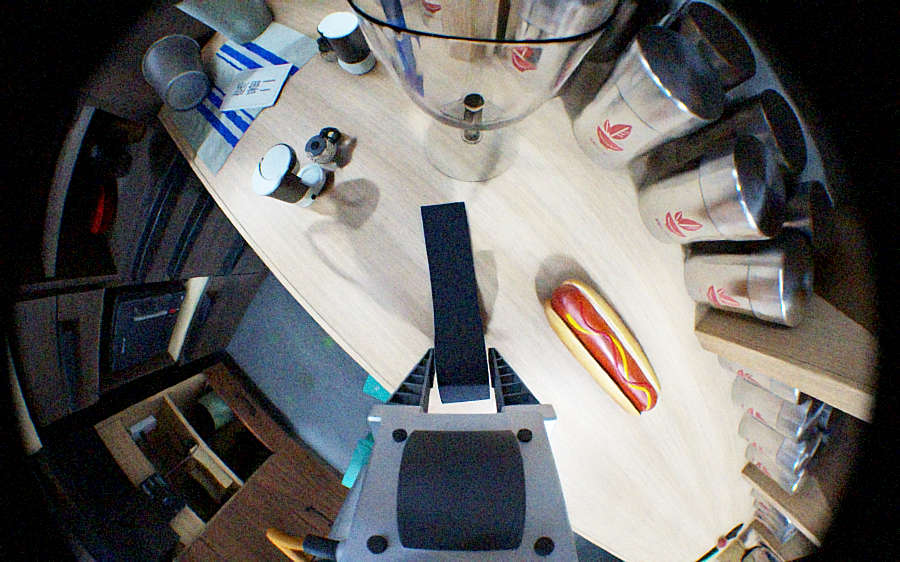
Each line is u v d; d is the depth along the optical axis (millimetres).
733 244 128
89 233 245
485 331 208
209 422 794
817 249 73
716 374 202
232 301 769
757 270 103
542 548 55
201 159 187
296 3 140
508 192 185
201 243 470
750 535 276
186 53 113
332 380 1019
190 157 187
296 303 963
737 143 71
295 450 964
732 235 102
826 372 58
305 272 207
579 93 160
